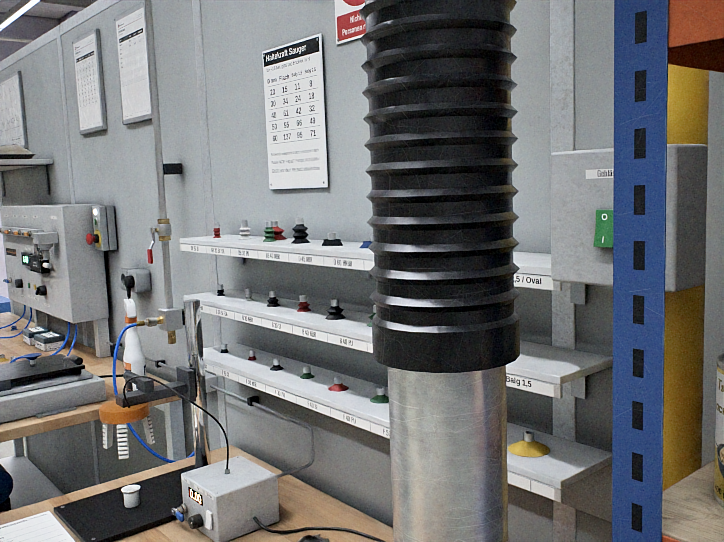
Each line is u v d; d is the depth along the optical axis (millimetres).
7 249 2975
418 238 514
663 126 465
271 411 1684
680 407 765
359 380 1432
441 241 509
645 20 466
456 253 506
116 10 2201
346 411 1267
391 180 521
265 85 1591
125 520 1444
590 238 732
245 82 1670
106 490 1622
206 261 1918
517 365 967
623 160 489
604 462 989
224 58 1732
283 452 1716
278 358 1550
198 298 1676
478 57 498
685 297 752
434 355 516
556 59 1016
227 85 1735
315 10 1437
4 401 1814
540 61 1041
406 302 522
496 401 547
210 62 1787
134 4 2096
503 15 512
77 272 2408
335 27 1394
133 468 2513
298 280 1587
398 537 575
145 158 2152
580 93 996
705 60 563
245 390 1828
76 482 3064
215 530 1353
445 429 534
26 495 3142
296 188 1555
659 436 490
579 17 985
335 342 1270
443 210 507
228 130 1754
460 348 514
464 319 516
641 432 501
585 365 954
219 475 1433
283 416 1645
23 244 2777
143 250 2238
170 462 1925
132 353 1992
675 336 756
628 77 480
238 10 1660
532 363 974
